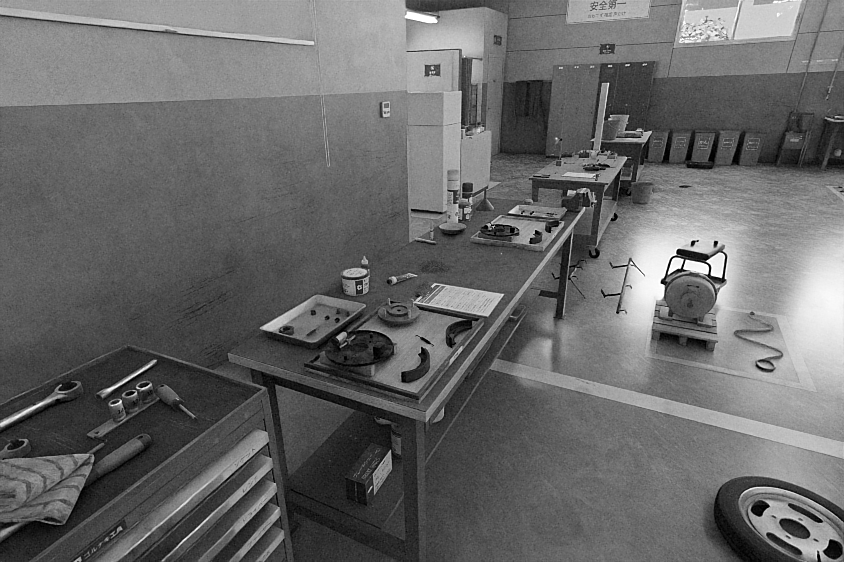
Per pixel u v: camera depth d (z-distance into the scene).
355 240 4.060
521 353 3.030
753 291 3.840
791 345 3.076
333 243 3.789
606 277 4.157
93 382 1.095
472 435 2.341
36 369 2.075
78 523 0.748
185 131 2.500
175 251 2.558
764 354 2.985
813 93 8.520
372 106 3.967
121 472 0.841
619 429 2.369
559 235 2.615
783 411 2.488
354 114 3.764
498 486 2.049
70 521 0.752
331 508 1.724
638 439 2.303
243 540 1.021
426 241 2.527
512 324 2.981
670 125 9.590
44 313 2.064
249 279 3.057
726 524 1.783
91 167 2.132
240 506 1.015
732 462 2.167
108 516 0.766
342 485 1.819
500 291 1.938
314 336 1.617
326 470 1.890
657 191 7.184
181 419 0.967
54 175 2.014
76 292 2.161
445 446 2.274
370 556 1.762
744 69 8.807
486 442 2.295
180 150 2.492
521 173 8.792
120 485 0.814
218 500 0.943
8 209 1.898
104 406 1.013
